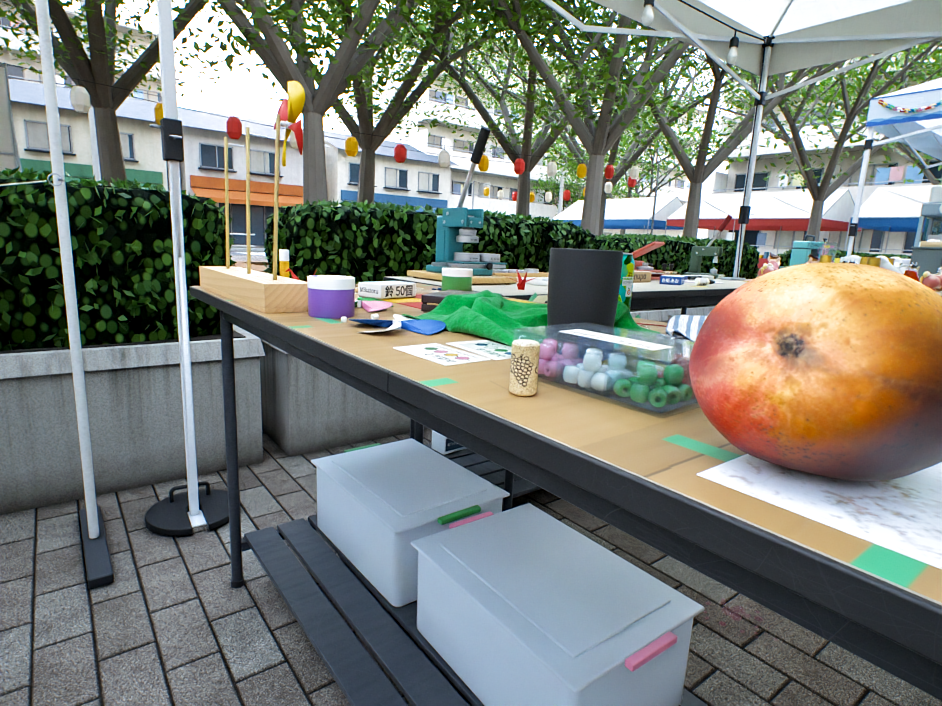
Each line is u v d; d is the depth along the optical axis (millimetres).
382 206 2237
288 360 1988
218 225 1856
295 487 1813
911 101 3889
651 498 291
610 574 896
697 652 1146
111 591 1257
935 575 216
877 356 247
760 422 276
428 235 2303
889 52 2578
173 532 1484
